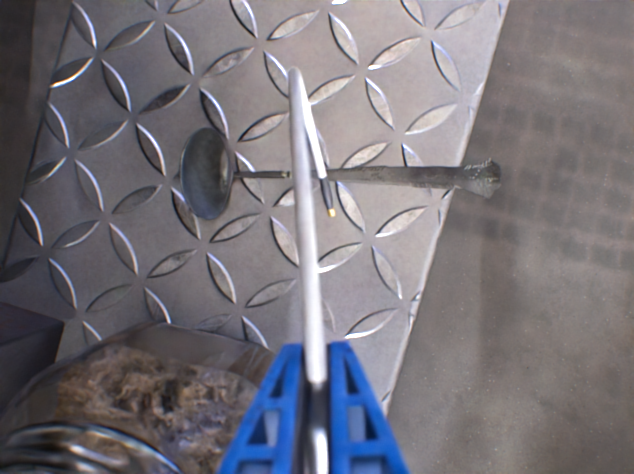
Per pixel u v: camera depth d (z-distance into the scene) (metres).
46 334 0.266
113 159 0.280
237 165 0.276
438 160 0.270
